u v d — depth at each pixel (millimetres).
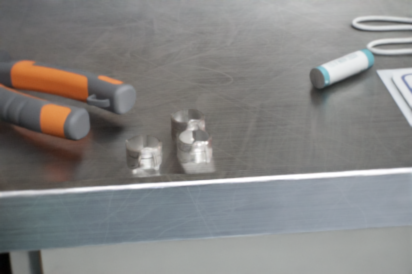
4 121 594
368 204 537
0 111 589
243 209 531
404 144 579
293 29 741
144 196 521
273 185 525
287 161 562
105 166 560
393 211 541
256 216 533
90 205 520
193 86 653
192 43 719
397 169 530
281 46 712
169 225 531
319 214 537
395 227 580
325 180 527
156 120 610
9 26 754
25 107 579
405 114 610
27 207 517
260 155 569
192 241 571
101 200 519
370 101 630
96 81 606
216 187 522
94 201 519
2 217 518
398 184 533
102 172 554
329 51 703
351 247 584
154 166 553
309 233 576
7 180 548
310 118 610
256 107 624
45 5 793
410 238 585
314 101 631
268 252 580
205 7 784
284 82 657
